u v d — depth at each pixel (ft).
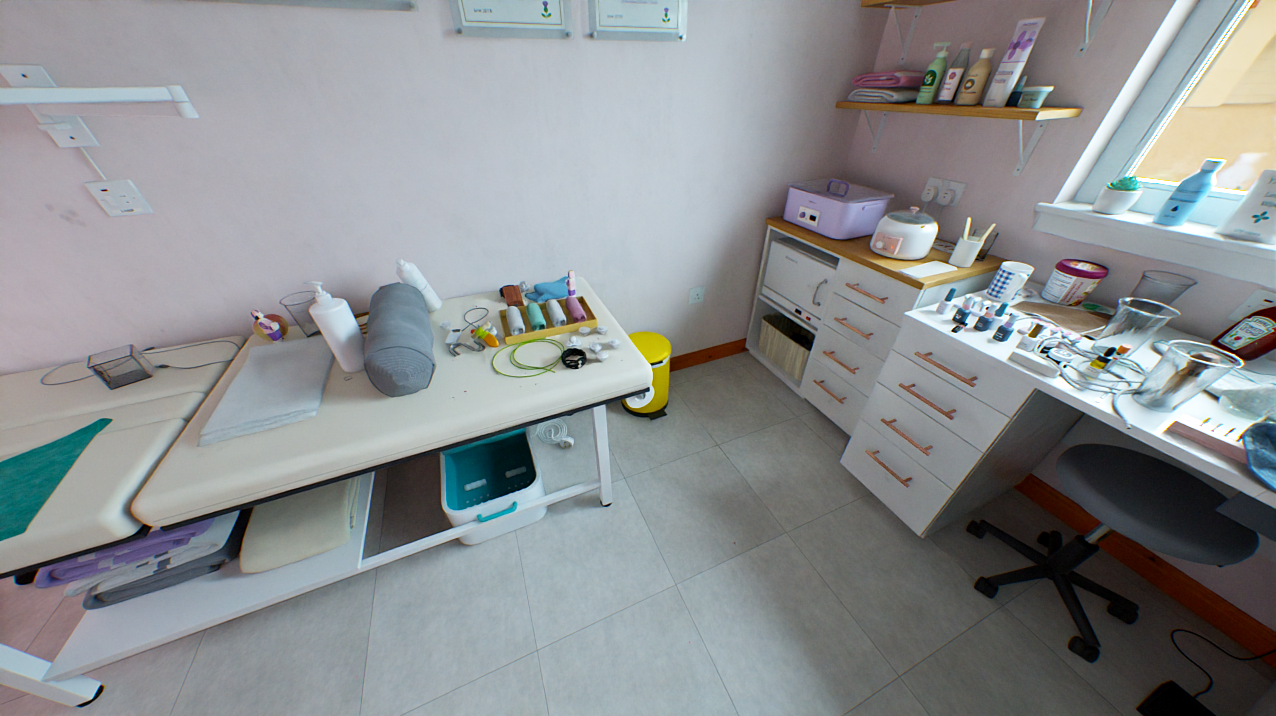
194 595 3.665
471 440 3.337
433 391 3.410
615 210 5.218
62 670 3.220
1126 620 3.845
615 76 4.386
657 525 4.763
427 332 3.630
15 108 2.984
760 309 7.129
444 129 4.041
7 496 2.584
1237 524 2.988
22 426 3.128
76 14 2.869
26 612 4.073
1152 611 3.982
